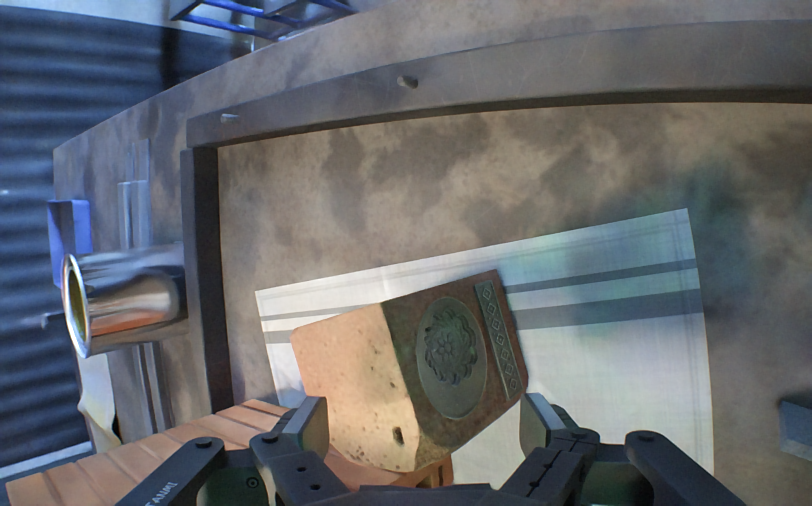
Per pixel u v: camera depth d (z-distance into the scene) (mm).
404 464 188
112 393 816
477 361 224
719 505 77
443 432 190
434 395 193
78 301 460
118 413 815
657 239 205
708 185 188
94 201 738
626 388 222
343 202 334
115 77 1243
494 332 239
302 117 307
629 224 213
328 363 210
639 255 212
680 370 203
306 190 358
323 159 342
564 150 230
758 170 172
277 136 362
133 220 563
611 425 228
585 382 236
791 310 169
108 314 398
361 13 302
